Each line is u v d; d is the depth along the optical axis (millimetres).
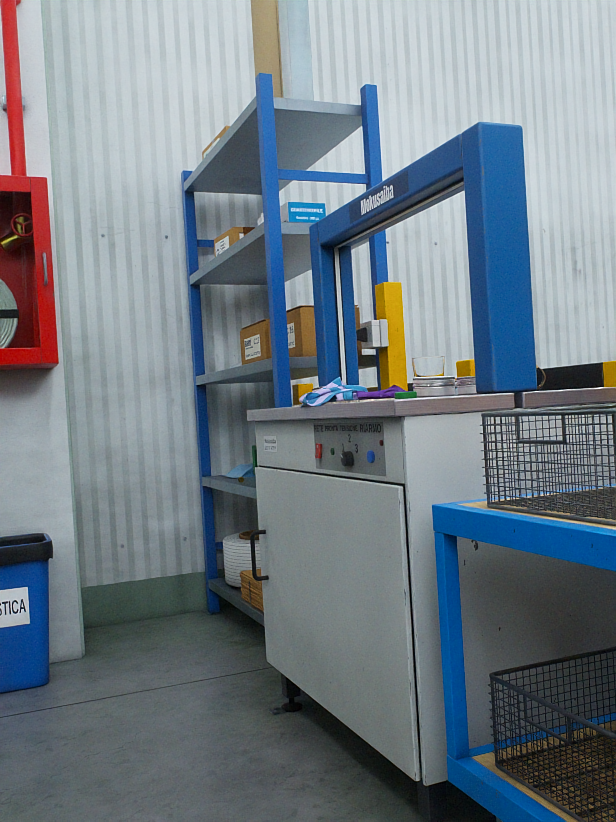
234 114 3406
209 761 1877
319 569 1801
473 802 1612
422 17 3759
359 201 1965
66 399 2757
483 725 1480
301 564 1903
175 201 3307
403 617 1446
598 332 4113
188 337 3320
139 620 3230
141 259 3260
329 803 1643
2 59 2691
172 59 3311
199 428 3261
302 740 1964
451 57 3815
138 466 3237
